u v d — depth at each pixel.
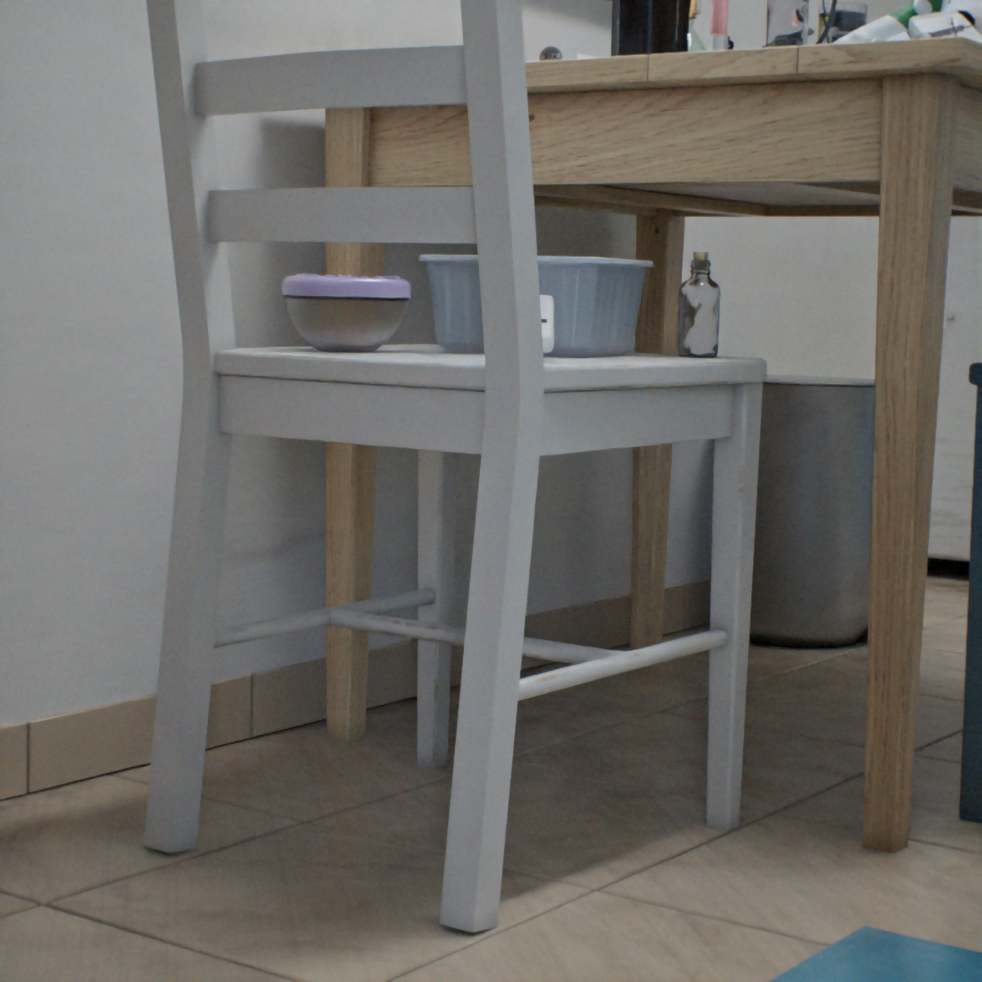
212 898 1.632
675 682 2.608
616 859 1.777
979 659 1.923
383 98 1.562
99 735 2.018
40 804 1.912
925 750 2.248
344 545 2.186
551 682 1.627
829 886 1.713
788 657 2.815
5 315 1.883
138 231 2.018
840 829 1.899
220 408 1.751
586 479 2.765
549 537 2.699
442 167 2.083
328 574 2.203
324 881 1.687
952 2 1.897
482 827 1.550
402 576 2.432
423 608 2.082
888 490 1.794
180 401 2.088
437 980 1.451
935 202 1.756
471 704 1.562
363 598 2.205
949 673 2.724
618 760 2.159
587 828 1.879
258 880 1.685
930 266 1.760
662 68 1.856
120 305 2.006
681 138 1.910
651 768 2.126
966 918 1.633
